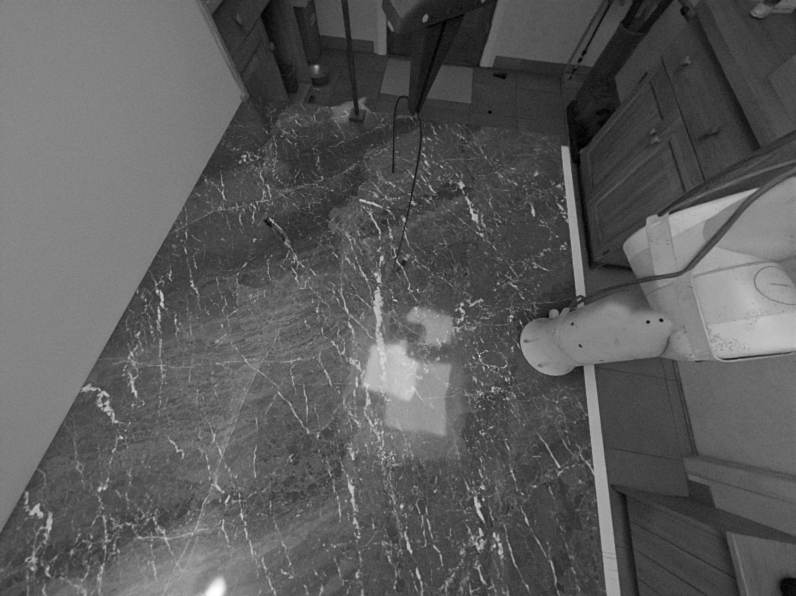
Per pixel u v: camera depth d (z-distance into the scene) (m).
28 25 0.457
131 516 0.536
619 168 1.386
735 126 0.892
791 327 0.264
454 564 0.518
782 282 0.279
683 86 1.101
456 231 0.801
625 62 1.832
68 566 0.506
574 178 1.823
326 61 2.250
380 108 2.047
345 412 0.613
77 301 0.587
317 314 0.698
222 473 0.565
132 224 0.677
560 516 0.549
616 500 1.152
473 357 0.664
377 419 0.609
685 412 1.288
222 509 0.543
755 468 1.020
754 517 0.967
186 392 0.622
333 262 0.755
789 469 0.940
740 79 0.879
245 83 1.266
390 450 0.587
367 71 2.211
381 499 0.554
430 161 0.903
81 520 0.532
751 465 1.037
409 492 0.559
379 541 0.528
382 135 0.944
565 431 0.607
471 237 0.794
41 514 0.534
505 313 0.708
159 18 0.664
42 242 0.517
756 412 1.046
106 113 0.586
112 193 0.622
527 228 0.810
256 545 0.523
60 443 0.580
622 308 0.418
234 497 0.550
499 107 2.077
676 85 1.134
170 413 0.605
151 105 0.677
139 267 0.712
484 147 0.932
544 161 0.912
